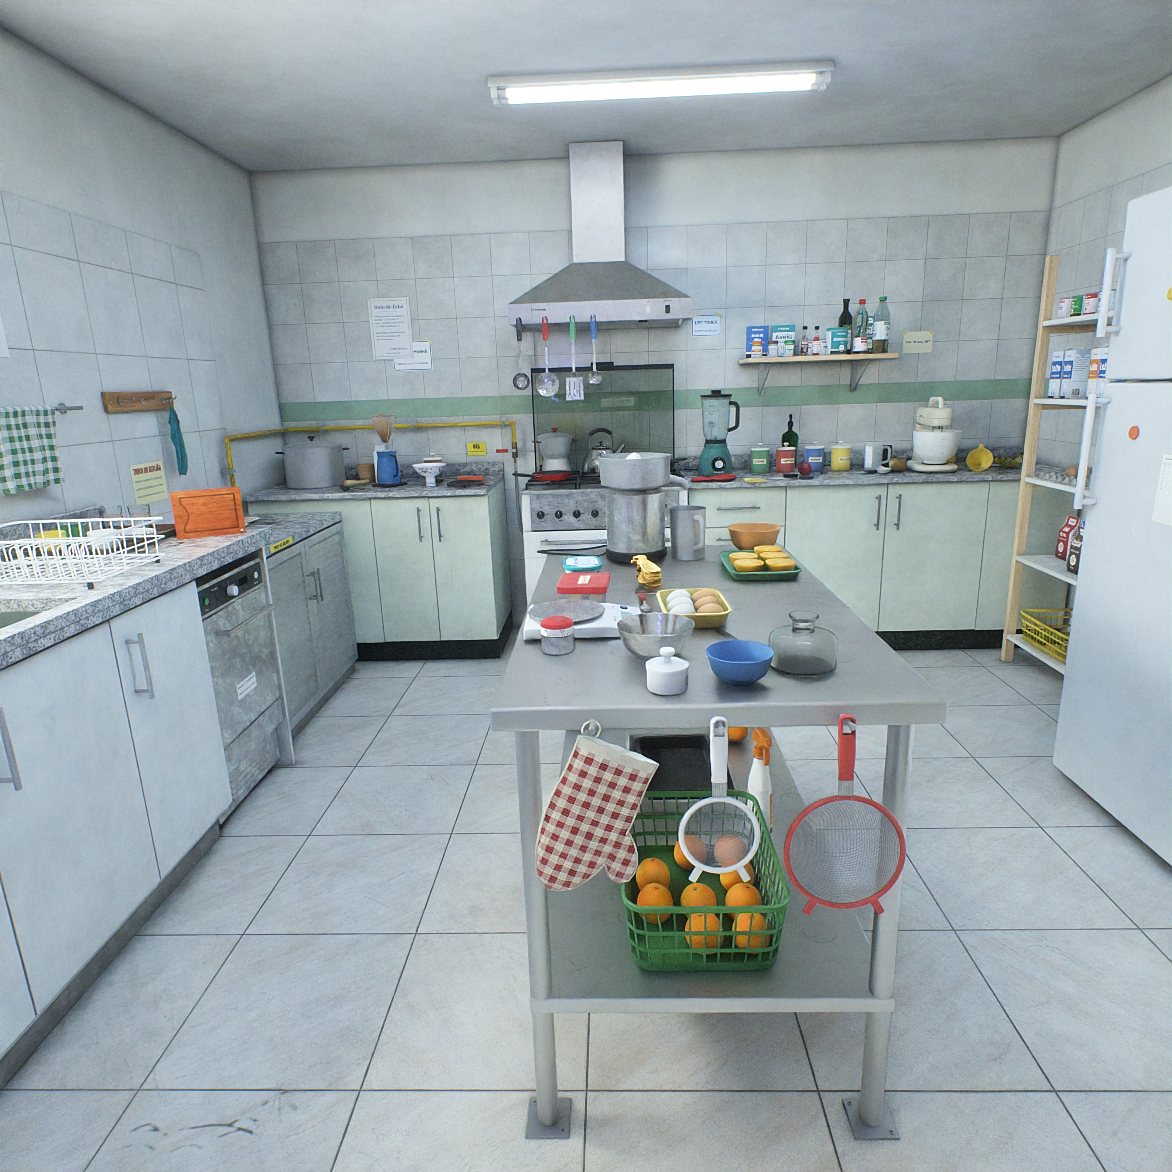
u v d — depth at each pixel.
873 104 3.188
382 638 3.856
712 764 1.152
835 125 3.438
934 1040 1.591
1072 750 2.485
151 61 2.558
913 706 1.159
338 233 3.923
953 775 2.637
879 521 3.629
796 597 1.728
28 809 1.560
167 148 3.149
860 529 3.641
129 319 2.862
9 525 2.090
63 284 2.520
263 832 2.431
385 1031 1.658
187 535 2.473
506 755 2.888
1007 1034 1.599
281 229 3.927
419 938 1.937
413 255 3.932
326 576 3.424
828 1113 1.440
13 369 2.300
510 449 4.032
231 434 3.624
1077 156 3.576
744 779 2.080
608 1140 1.403
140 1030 1.682
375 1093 1.512
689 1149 1.381
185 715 2.132
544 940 1.328
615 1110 1.460
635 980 1.392
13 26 2.290
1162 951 1.812
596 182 3.595
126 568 1.987
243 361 3.759
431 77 2.765
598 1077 1.531
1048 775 2.617
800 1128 1.413
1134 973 1.749
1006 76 2.934
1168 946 1.827
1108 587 2.284
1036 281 3.874
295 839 2.387
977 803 2.461
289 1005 1.738
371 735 3.095
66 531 2.345
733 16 2.378
